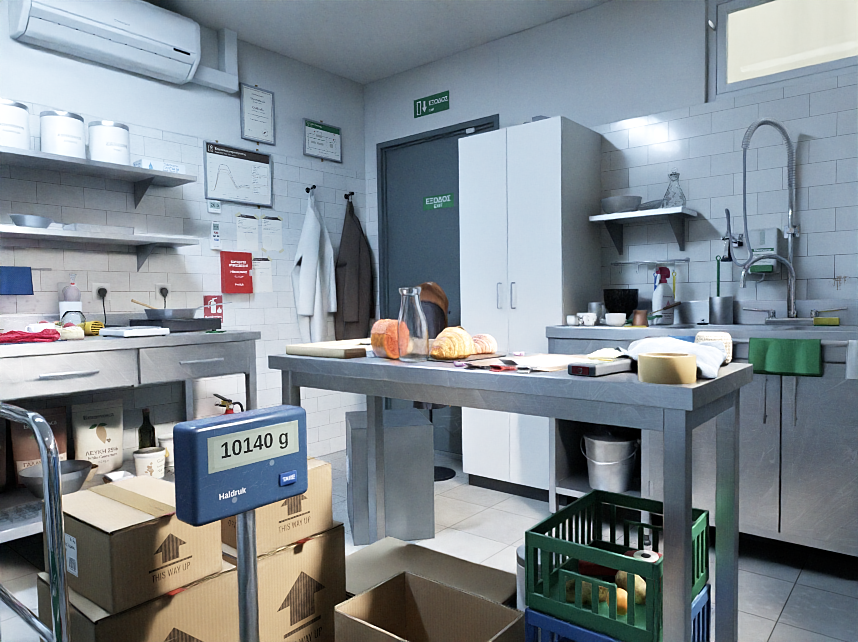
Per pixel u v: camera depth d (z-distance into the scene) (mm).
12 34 2649
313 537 1432
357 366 1536
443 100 3878
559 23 3349
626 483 2692
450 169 3931
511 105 3566
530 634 1295
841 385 2056
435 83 3916
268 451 1004
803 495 2142
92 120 2943
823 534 2109
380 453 2063
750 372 1341
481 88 3694
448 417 4037
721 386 1158
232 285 3497
